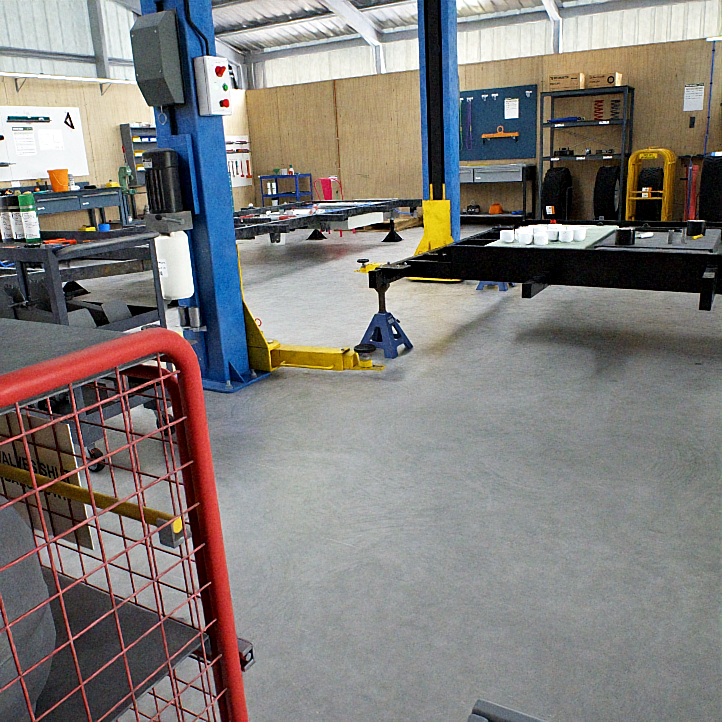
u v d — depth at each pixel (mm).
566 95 9518
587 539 1999
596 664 1510
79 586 967
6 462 1028
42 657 692
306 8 10354
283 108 11959
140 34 3045
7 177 8481
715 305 4710
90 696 759
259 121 12288
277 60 12047
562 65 9485
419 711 1410
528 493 2287
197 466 776
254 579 1896
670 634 1587
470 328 4445
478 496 2287
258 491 2405
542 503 2217
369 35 10439
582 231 4052
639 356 3677
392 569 1909
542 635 1613
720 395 3055
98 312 2810
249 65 12367
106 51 9569
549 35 9700
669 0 8827
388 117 11022
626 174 9478
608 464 2460
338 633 1661
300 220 7022
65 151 9164
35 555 708
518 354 3831
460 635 1630
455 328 4465
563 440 2683
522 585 1805
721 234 4512
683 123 8940
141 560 2015
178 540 785
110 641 849
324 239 9724
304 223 7090
